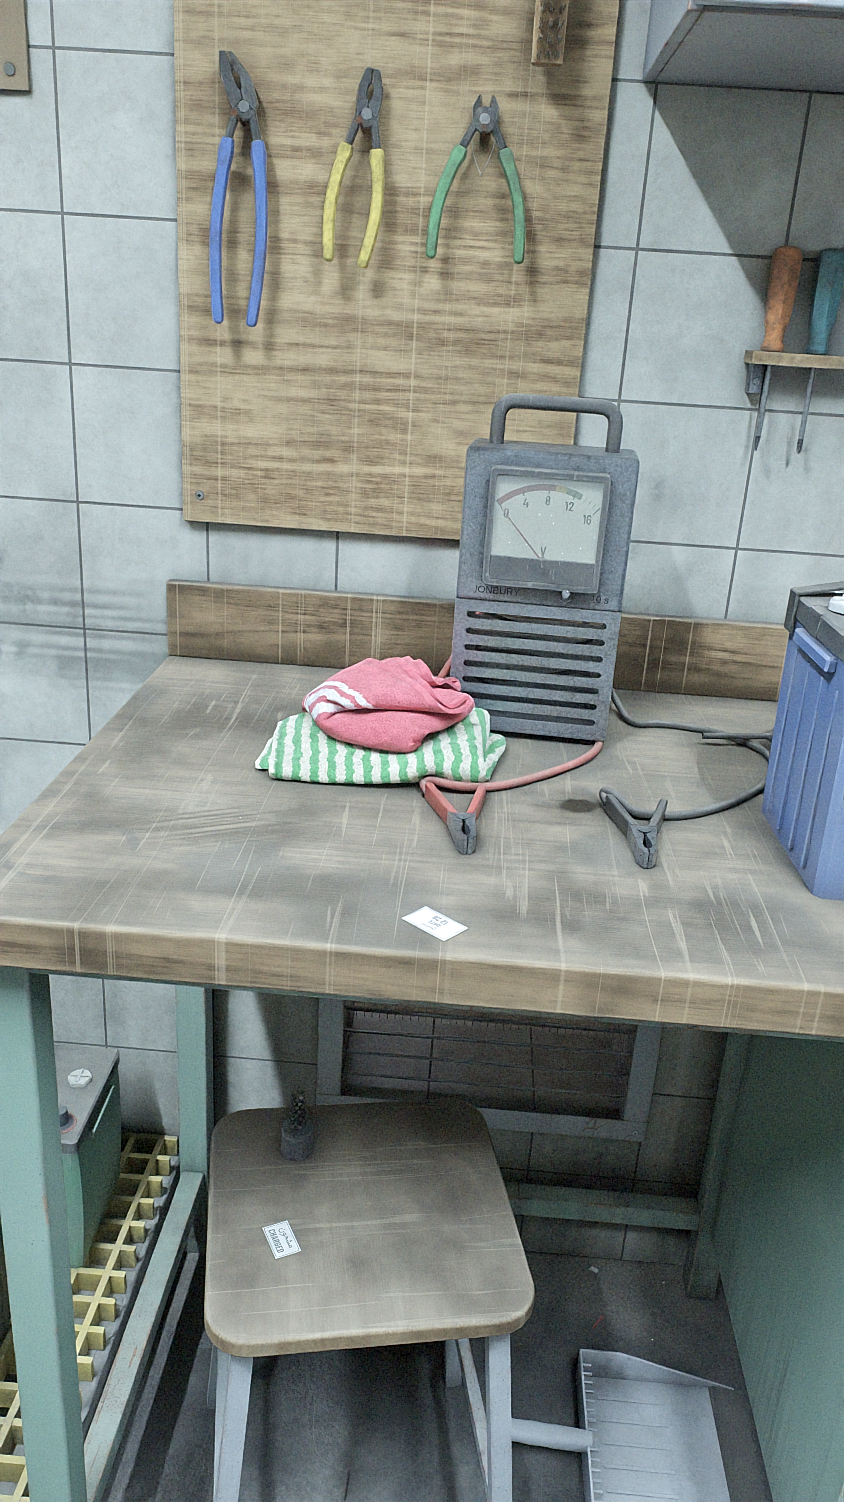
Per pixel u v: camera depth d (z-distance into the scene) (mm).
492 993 754
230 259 1161
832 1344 1053
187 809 931
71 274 1188
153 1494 1275
